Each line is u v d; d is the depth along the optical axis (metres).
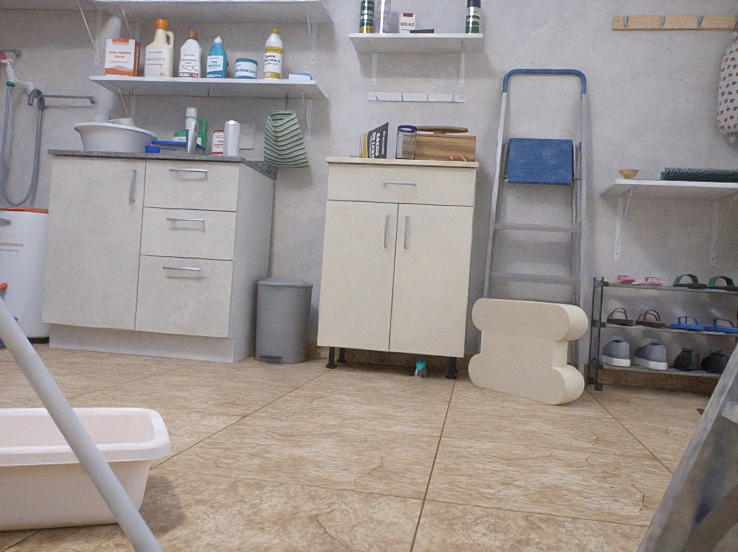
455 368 3.089
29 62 3.559
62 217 2.973
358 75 3.270
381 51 3.240
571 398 2.363
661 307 3.025
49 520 0.978
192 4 3.184
